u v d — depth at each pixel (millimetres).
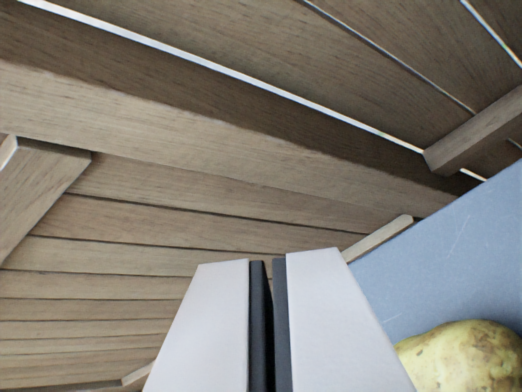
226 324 68
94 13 463
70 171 518
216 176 672
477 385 240
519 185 282
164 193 667
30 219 570
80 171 524
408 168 852
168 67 520
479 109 874
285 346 65
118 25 486
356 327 64
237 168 624
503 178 289
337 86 691
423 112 824
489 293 287
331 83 681
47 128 454
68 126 462
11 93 401
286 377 61
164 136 524
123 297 942
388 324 326
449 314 301
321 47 611
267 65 611
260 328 67
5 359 1059
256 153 608
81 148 513
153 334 1218
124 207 666
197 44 545
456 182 1014
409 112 810
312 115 695
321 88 684
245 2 513
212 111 534
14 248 615
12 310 840
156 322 1136
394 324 323
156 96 482
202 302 71
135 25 494
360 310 66
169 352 66
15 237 593
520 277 276
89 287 854
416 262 319
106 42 470
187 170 637
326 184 739
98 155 553
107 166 576
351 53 638
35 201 543
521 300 274
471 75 767
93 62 443
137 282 899
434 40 662
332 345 63
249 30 550
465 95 816
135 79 473
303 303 68
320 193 759
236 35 551
